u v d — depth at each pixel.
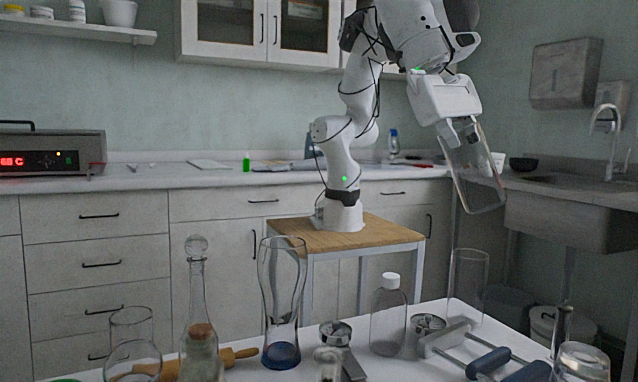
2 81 1.810
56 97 1.902
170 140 2.145
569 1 2.104
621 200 1.378
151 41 1.935
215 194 1.701
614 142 1.839
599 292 2.026
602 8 1.962
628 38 1.866
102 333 1.597
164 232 1.638
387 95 2.663
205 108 2.194
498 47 2.518
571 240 1.633
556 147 2.200
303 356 0.668
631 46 1.856
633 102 1.857
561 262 2.200
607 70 1.951
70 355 1.560
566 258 1.836
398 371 0.633
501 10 2.485
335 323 0.678
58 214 1.471
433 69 0.700
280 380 0.604
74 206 1.488
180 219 1.656
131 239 1.589
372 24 0.974
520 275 2.439
